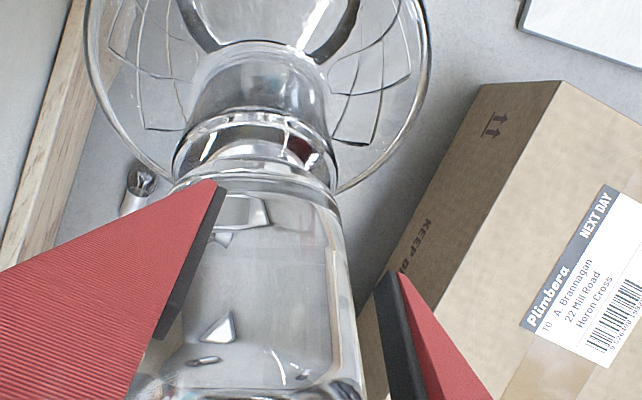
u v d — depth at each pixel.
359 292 0.408
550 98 0.282
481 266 0.295
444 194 0.360
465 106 0.389
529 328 0.306
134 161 0.370
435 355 0.071
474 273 0.296
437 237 0.339
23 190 0.308
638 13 0.373
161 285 0.053
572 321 0.308
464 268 0.294
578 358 0.314
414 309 0.081
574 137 0.286
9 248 0.313
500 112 0.334
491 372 0.309
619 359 0.317
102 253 0.052
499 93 0.350
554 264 0.300
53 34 0.295
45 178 0.314
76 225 0.374
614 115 0.287
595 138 0.288
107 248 0.053
